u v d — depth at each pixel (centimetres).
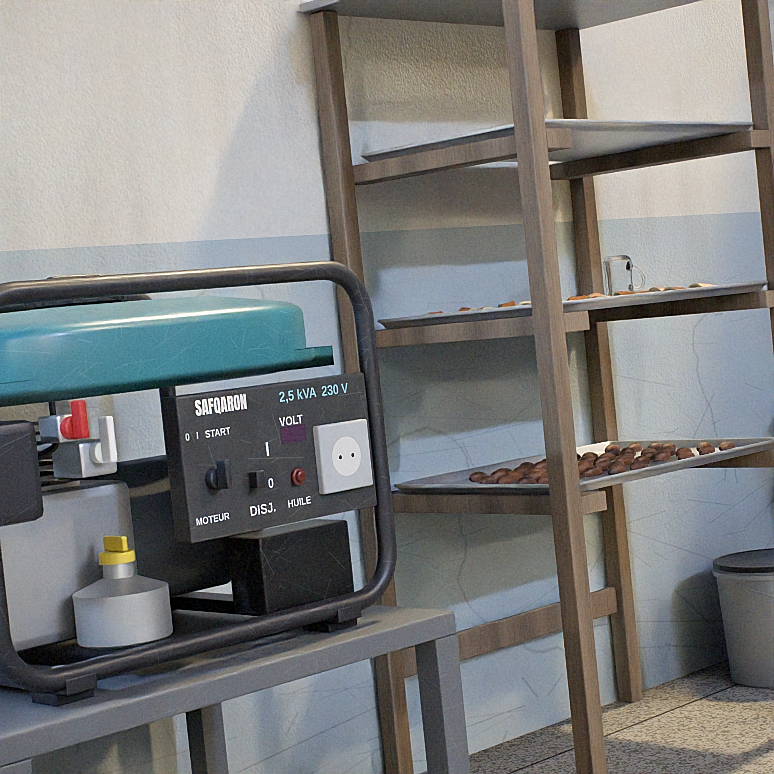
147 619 195.1
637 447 321.2
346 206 289.5
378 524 219.9
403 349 304.0
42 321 191.0
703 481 365.2
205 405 200.1
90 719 181.4
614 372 345.5
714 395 369.3
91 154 259.3
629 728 318.9
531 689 324.1
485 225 320.4
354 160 297.5
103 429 194.1
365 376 218.9
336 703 289.5
